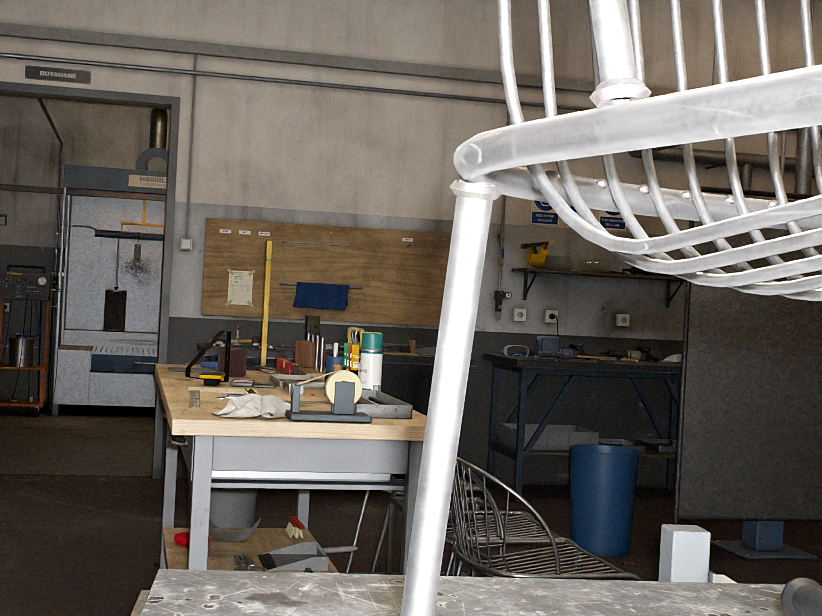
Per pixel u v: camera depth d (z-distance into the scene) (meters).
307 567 4.071
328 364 4.210
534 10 7.865
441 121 7.733
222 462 2.888
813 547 6.257
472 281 0.522
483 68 7.792
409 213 7.694
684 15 8.111
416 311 7.695
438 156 7.732
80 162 11.649
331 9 7.556
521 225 7.869
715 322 5.581
